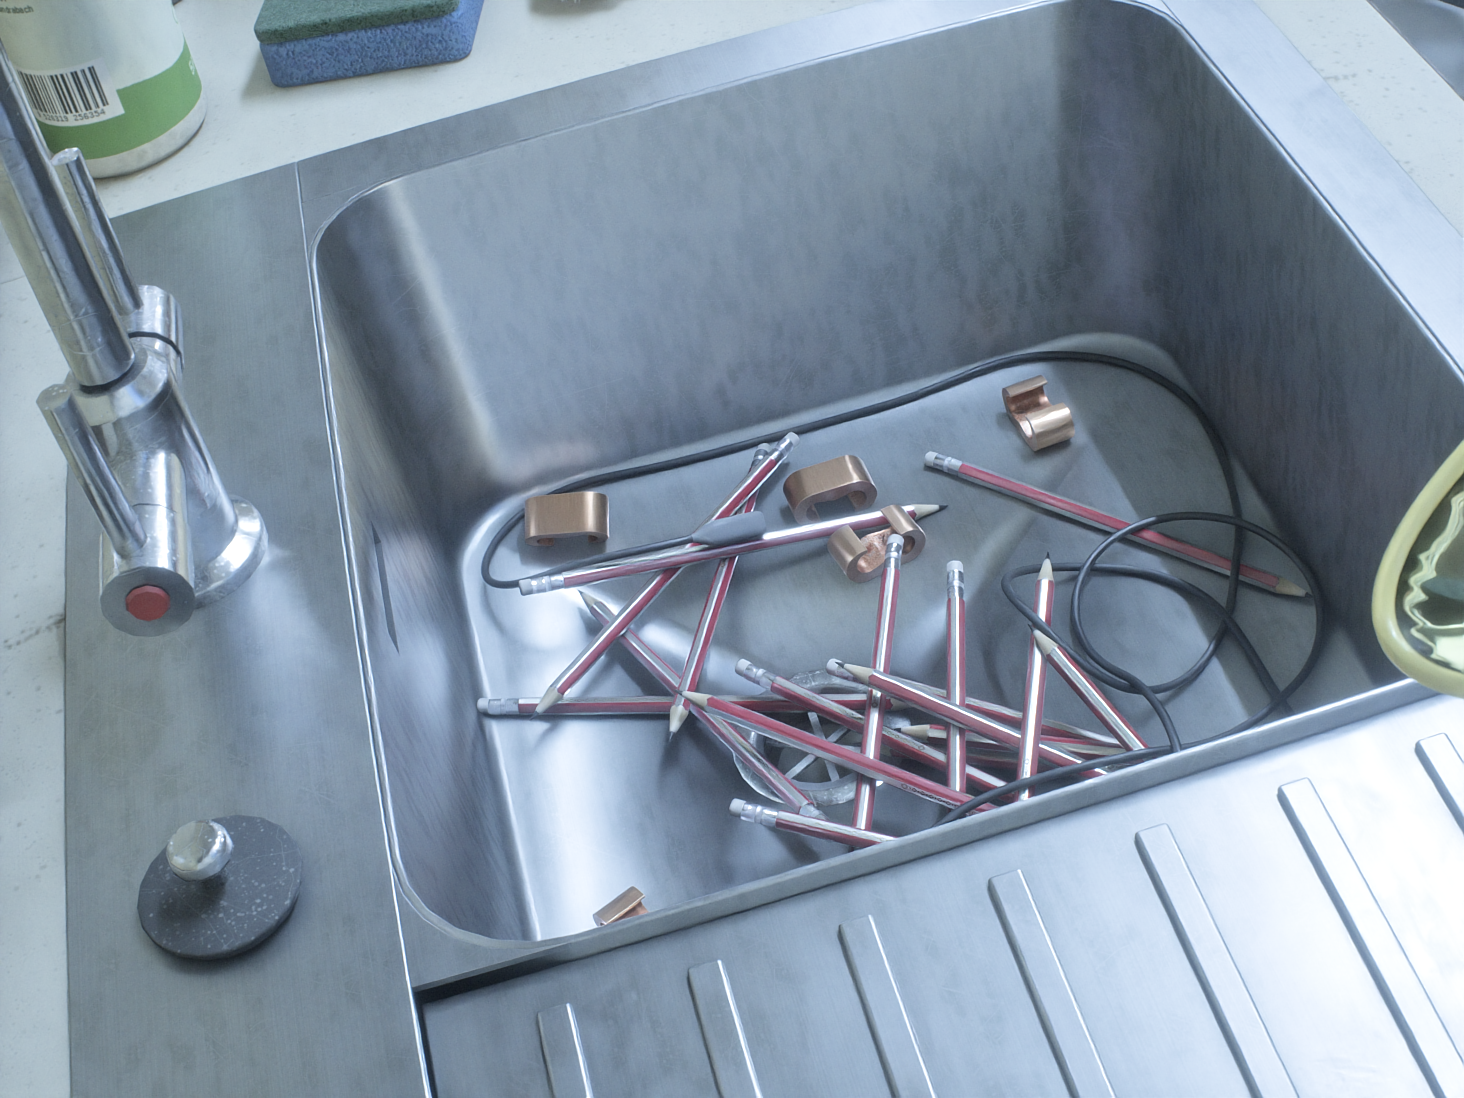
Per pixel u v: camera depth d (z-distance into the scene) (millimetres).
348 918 575
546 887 800
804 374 954
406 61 906
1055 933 545
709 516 906
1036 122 896
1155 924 542
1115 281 951
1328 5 834
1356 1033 508
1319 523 821
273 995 560
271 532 697
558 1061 538
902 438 949
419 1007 1305
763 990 547
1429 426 692
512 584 889
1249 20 828
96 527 715
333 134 881
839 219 905
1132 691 803
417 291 875
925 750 801
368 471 774
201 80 938
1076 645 845
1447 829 547
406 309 876
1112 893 551
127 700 651
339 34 897
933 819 794
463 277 879
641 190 872
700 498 942
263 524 695
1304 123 771
